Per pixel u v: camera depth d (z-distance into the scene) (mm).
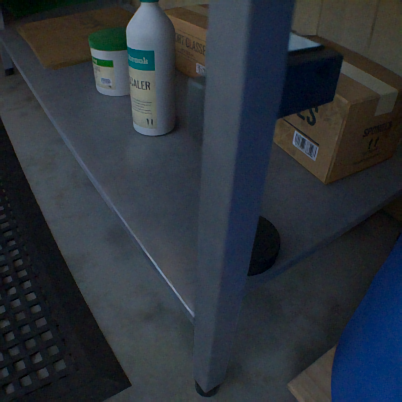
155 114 641
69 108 748
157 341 579
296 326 605
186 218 519
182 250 476
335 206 547
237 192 244
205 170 255
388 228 784
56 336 568
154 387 522
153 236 492
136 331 591
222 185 243
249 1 161
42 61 911
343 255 724
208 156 245
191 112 242
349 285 669
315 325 606
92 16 1242
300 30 833
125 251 717
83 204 812
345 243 749
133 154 629
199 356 437
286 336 591
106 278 668
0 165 901
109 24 1159
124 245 728
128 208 530
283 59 196
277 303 639
